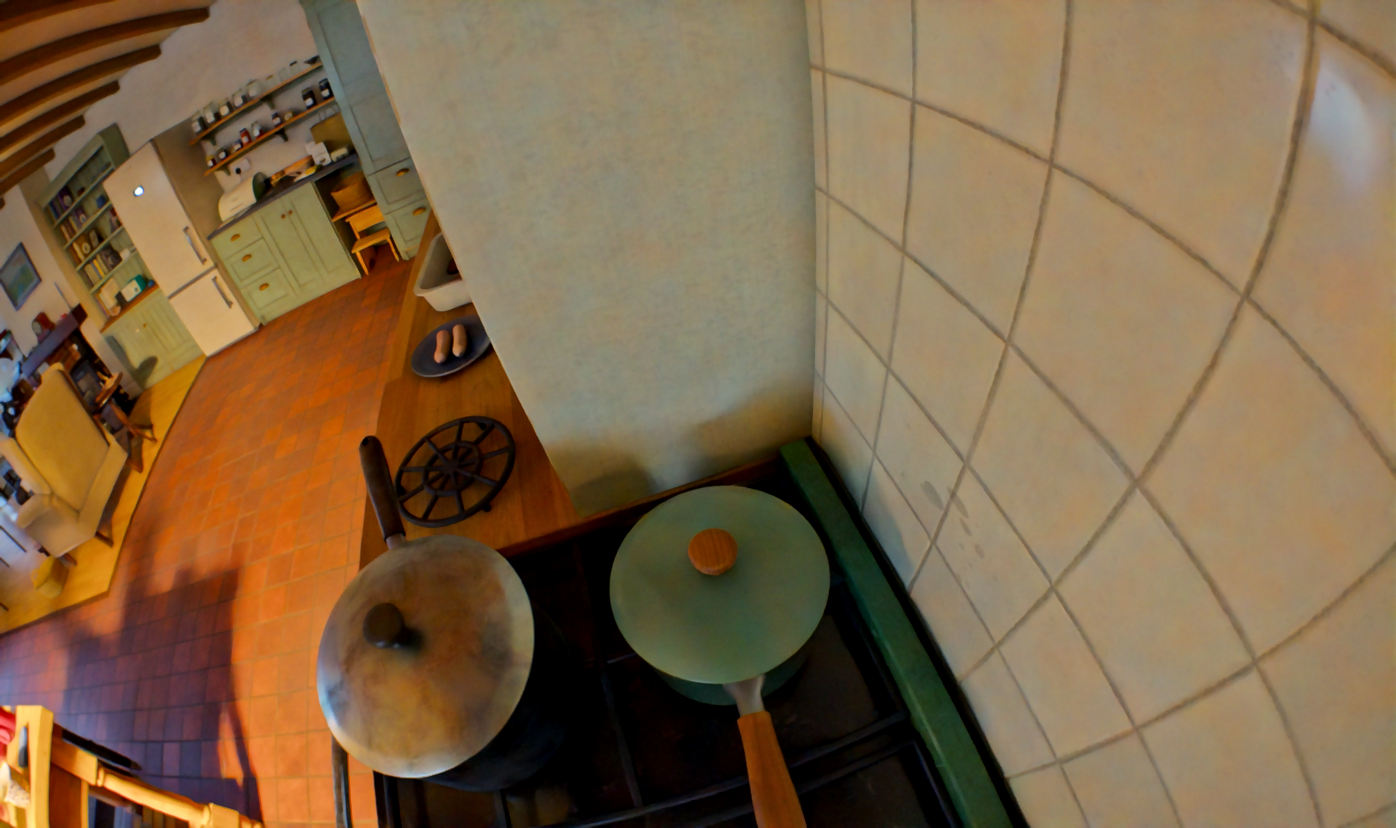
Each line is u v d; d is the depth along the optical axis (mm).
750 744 335
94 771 521
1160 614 169
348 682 345
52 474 1567
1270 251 86
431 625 370
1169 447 155
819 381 548
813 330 515
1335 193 51
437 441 747
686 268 428
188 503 2131
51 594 1744
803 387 569
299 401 2524
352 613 390
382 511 490
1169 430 154
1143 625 181
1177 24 80
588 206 367
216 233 2701
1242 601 119
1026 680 294
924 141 250
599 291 420
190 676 1421
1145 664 180
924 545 414
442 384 839
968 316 275
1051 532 248
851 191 350
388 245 3802
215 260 2835
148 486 2324
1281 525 100
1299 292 78
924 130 245
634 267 414
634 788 403
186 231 2535
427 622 372
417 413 800
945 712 381
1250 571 116
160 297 2912
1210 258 113
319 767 1201
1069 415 215
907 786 390
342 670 353
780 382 553
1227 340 115
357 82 2466
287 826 1050
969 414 304
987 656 344
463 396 807
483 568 415
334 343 2872
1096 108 135
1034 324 222
